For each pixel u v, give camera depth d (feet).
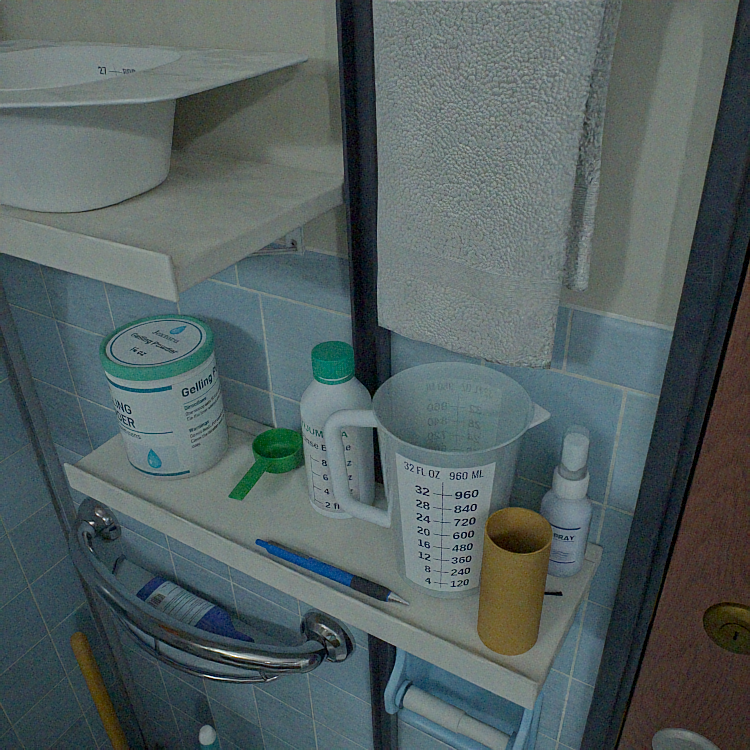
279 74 1.791
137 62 1.831
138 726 4.549
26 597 3.574
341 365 1.833
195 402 2.115
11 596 3.490
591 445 1.810
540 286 1.448
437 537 1.667
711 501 1.706
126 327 2.213
